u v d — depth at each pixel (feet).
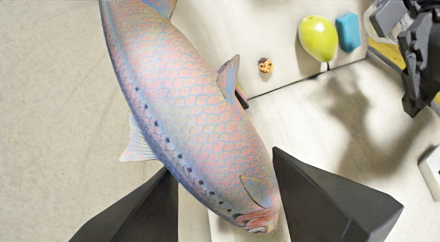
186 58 0.181
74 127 0.292
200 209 0.770
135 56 0.177
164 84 0.185
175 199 0.274
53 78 0.238
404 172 0.403
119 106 0.498
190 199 0.726
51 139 0.214
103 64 0.452
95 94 0.394
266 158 0.241
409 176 0.369
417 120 0.451
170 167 0.242
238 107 0.216
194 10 0.658
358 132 0.701
